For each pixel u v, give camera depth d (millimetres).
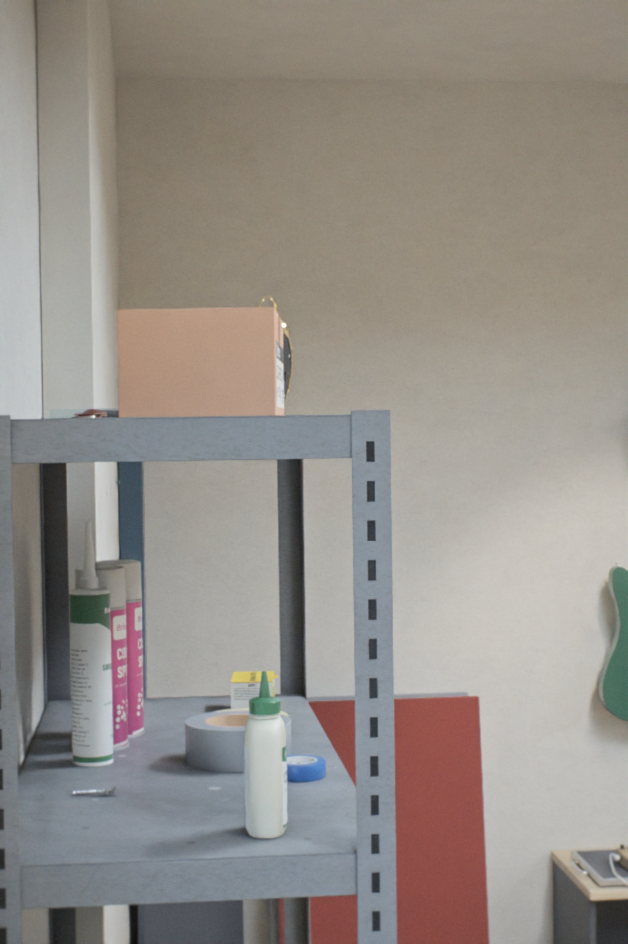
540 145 4514
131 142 4393
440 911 4329
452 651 4531
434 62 4254
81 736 1868
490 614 4540
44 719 2174
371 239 4471
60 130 2356
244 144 4426
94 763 1867
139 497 3783
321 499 4479
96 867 1449
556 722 4570
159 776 1807
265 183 4435
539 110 4511
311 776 1771
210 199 4420
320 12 3723
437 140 4482
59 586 2325
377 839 1473
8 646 1432
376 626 1467
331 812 1627
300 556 2361
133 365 1544
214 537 4450
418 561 4513
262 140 4430
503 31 3926
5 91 1841
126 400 1545
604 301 4547
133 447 1441
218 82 4413
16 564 1888
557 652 4564
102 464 2723
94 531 2380
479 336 4512
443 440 4510
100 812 1640
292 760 1815
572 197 4528
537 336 4530
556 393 4541
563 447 4548
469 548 4528
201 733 1838
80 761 1870
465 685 4538
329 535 4484
